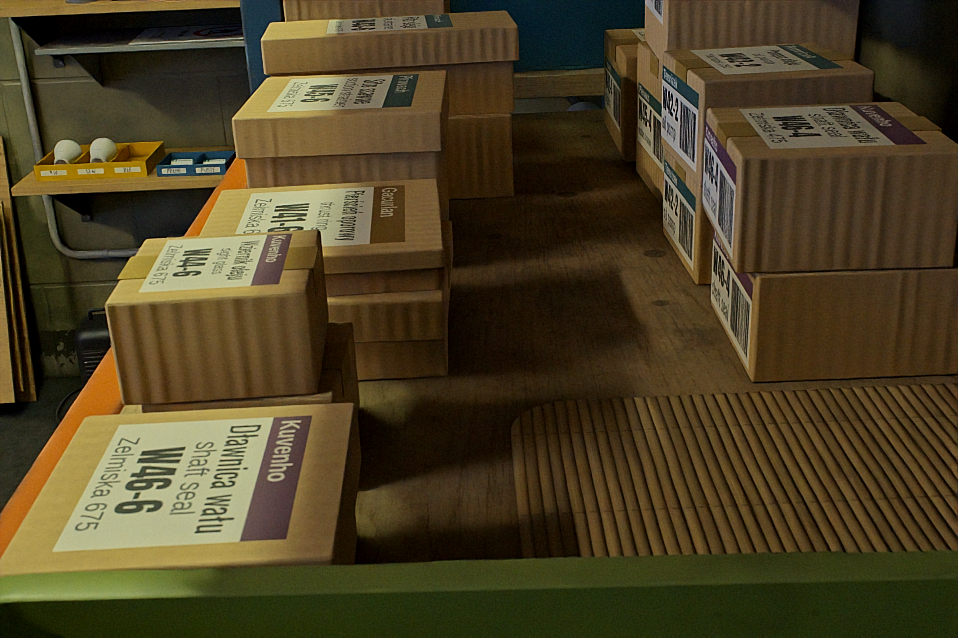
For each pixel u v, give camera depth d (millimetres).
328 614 253
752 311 493
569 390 501
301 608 253
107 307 399
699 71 584
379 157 618
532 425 467
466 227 711
